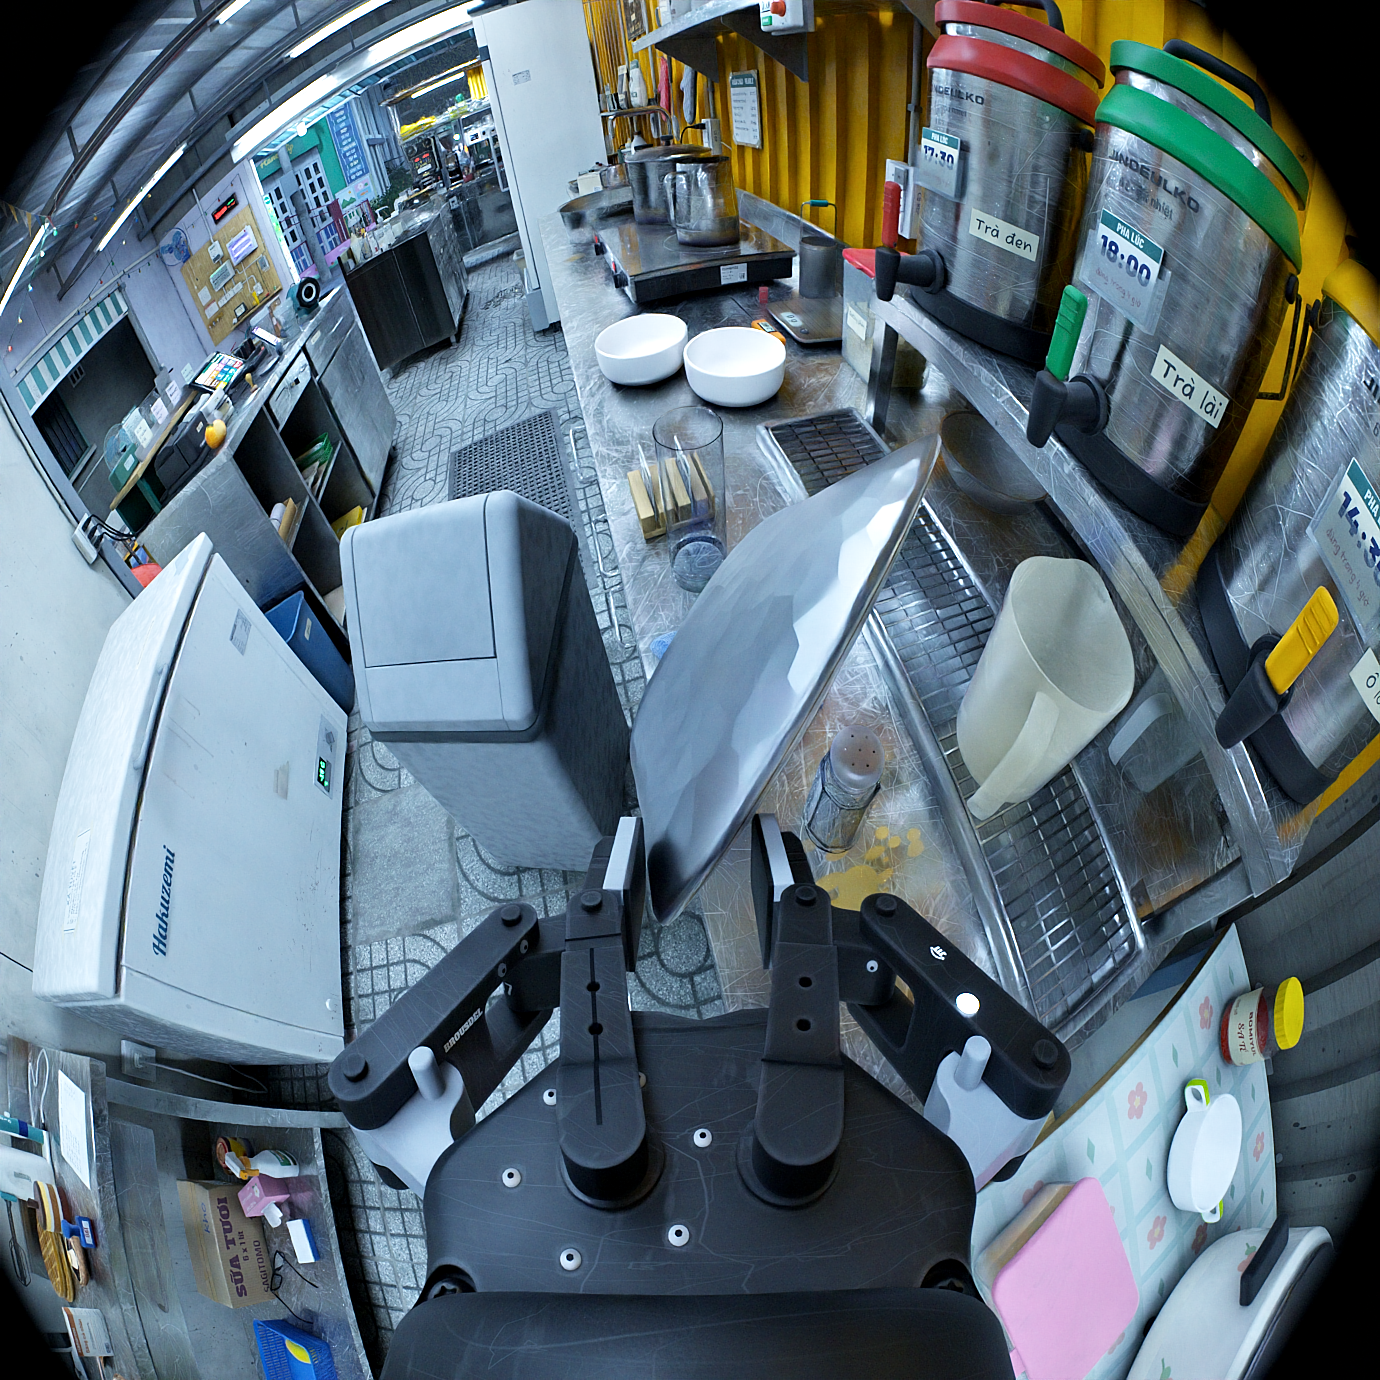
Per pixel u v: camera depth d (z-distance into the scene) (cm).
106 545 83.5
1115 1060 54.8
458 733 75.6
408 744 80.6
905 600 47.8
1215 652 19.9
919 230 37.4
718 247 85.8
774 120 85.7
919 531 51.8
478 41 124.9
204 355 328.2
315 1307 62.2
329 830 129.1
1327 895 15.6
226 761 88.8
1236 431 16.2
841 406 64.8
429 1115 6.9
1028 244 27.4
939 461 58.0
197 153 153.5
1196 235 9.9
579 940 10.1
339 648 169.8
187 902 66.8
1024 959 31.8
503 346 283.6
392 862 135.7
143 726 61.8
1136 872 32.5
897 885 36.8
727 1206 5.2
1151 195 11.4
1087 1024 28.4
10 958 31.1
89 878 45.1
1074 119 15.8
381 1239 87.2
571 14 126.7
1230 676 18.4
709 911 38.0
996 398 35.8
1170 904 26.8
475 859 133.7
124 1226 22.5
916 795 39.7
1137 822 34.4
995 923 32.1
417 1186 5.9
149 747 64.3
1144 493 24.7
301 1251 67.3
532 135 178.4
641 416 67.8
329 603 174.4
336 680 153.6
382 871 134.8
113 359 222.2
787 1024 7.2
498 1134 6.1
